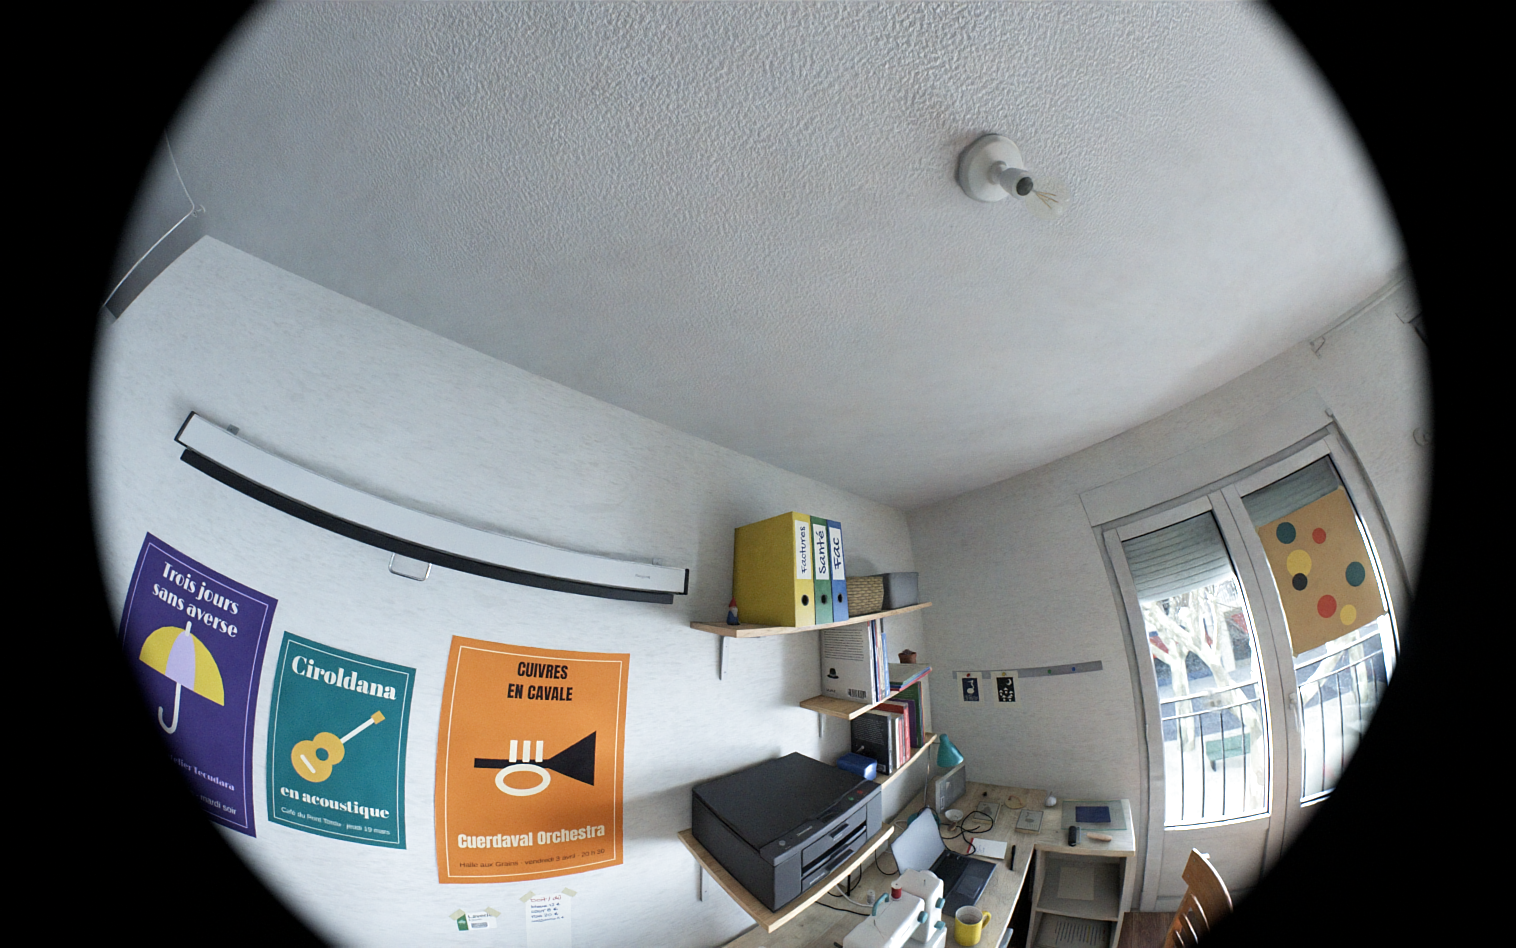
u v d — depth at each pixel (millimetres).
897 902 256
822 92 265
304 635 185
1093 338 576
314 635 200
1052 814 469
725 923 289
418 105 174
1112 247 362
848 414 944
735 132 317
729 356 729
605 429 849
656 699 602
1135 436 955
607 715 513
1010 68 185
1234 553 453
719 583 881
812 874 280
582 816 347
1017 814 553
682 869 364
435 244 380
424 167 257
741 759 632
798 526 809
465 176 296
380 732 207
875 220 428
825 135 317
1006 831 490
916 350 692
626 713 542
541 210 383
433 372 551
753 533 917
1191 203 214
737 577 899
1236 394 546
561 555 576
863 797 443
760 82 257
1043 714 843
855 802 428
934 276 511
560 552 578
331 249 290
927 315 596
